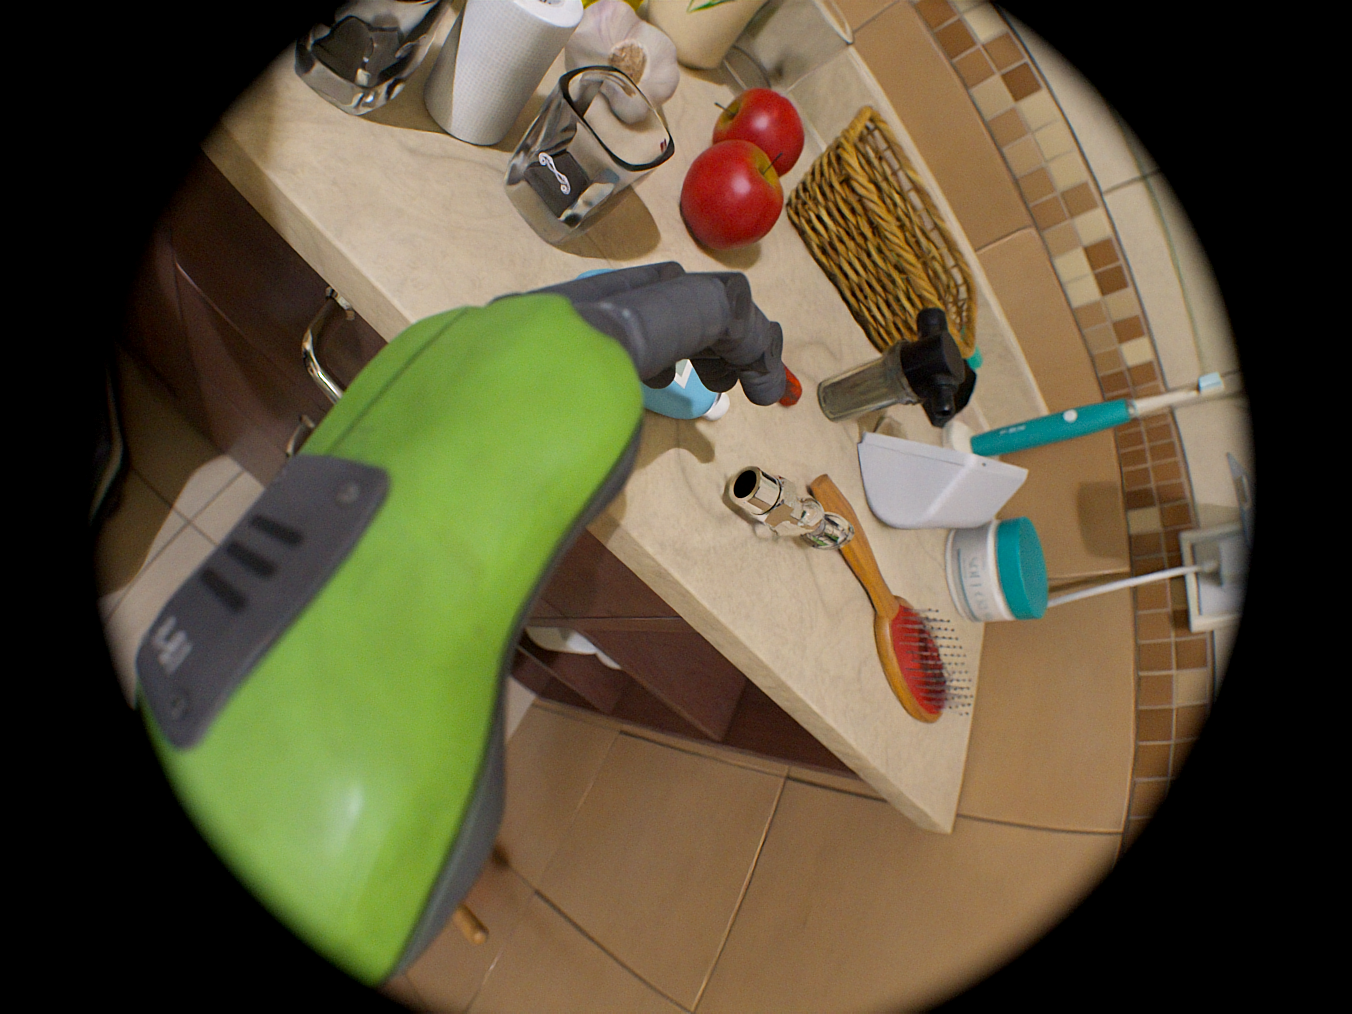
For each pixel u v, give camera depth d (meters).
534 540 0.068
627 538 0.248
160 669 0.051
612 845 0.634
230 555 0.064
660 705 0.708
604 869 0.612
